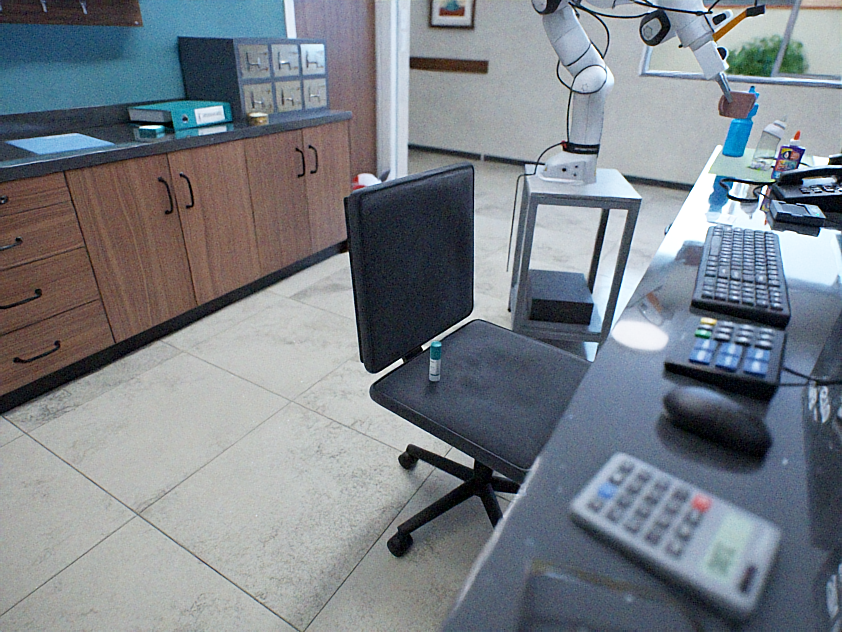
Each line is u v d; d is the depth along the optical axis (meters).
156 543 1.341
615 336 0.747
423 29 5.287
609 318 2.014
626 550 0.429
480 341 1.371
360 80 3.681
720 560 0.407
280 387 1.939
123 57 2.187
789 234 1.168
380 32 3.663
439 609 1.207
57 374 1.890
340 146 2.786
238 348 2.167
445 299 1.339
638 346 0.724
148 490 1.493
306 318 2.408
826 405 0.616
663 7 1.385
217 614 1.183
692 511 0.448
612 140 4.781
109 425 1.730
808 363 0.697
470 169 1.302
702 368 0.646
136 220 1.925
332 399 1.885
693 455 0.536
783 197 1.383
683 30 1.418
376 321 1.161
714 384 0.648
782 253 1.061
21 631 1.137
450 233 1.297
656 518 0.442
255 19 2.684
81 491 1.483
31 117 1.949
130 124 2.221
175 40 2.357
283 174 2.490
